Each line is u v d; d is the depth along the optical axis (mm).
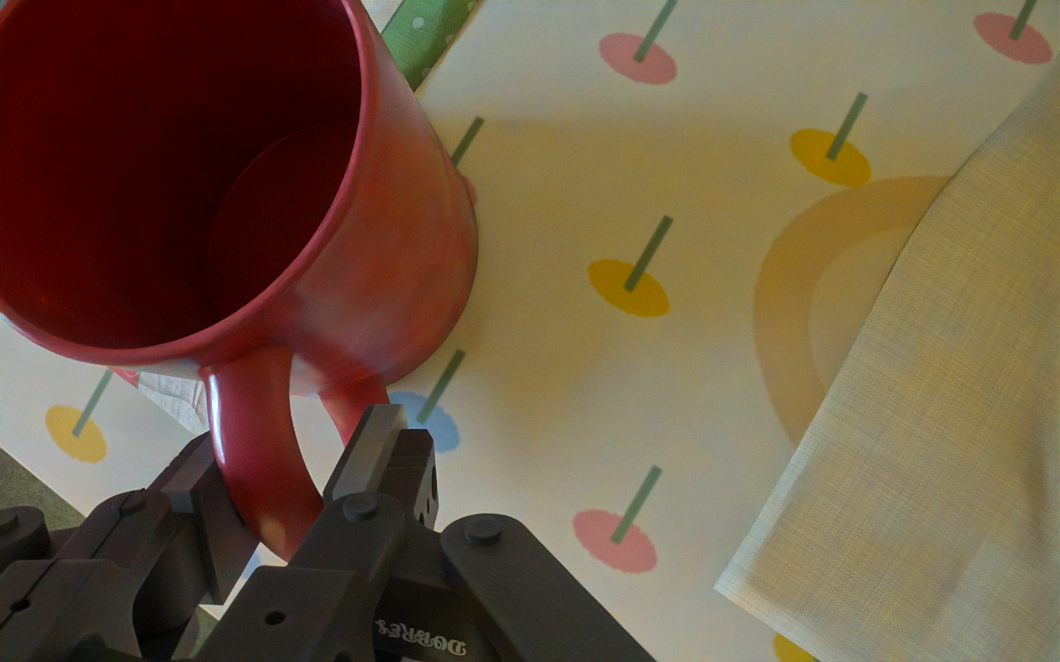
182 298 198
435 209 159
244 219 218
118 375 221
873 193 202
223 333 115
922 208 200
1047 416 187
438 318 191
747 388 199
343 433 192
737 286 203
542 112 216
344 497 115
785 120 208
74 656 85
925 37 206
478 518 106
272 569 90
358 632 91
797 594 189
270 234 216
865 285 199
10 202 138
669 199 208
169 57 165
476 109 219
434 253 166
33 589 85
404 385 210
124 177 175
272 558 208
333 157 217
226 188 219
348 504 110
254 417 125
